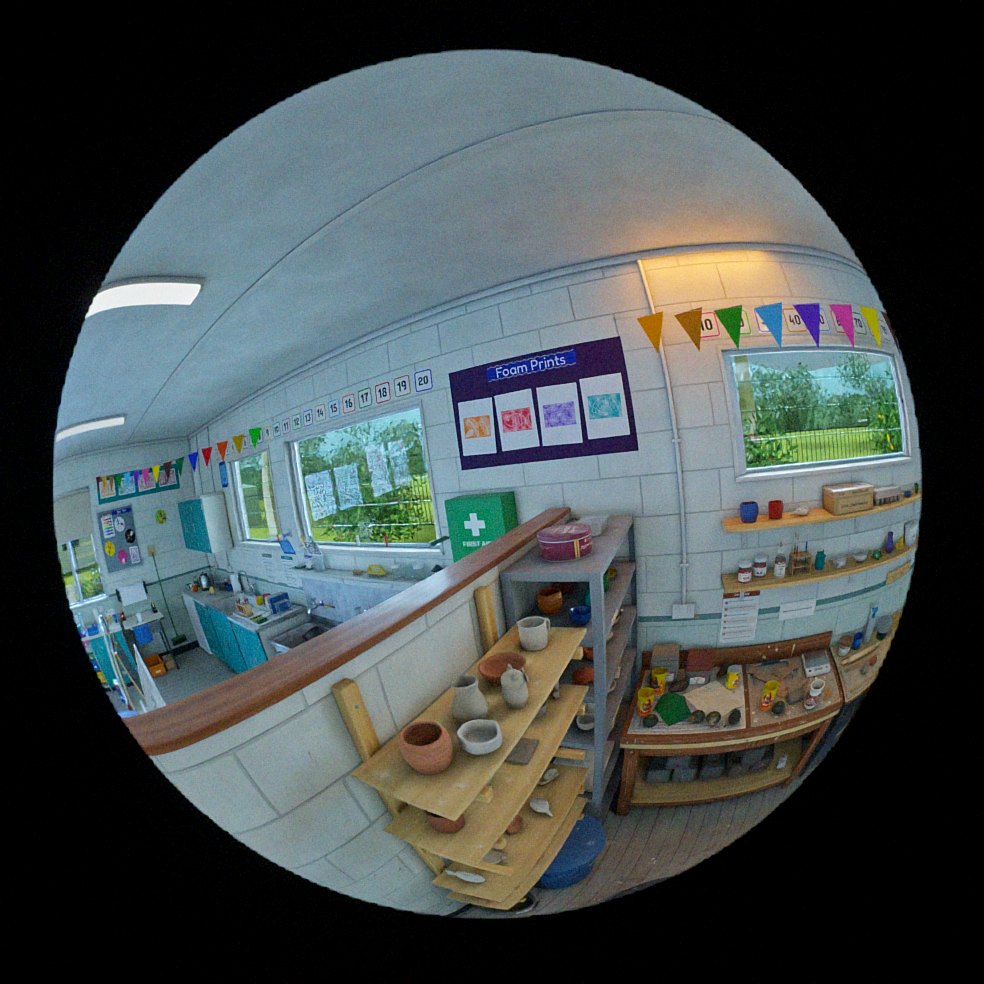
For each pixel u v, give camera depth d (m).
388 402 2.439
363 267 1.485
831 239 0.819
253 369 2.505
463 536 2.114
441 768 0.569
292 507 3.084
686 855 0.825
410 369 2.328
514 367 2.018
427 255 1.497
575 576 1.152
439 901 0.648
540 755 0.833
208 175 0.489
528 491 2.084
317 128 0.540
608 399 1.819
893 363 0.925
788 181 0.559
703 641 1.722
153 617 3.129
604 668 1.145
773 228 1.058
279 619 2.949
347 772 0.614
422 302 2.054
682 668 1.767
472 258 1.594
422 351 2.271
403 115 0.594
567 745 1.242
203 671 3.304
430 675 0.913
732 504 1.599
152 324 1.189
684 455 1.686
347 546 2.903
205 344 1.734
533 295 1.908
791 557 1.380
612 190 1.052
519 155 0.855
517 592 1.392
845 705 0.814
